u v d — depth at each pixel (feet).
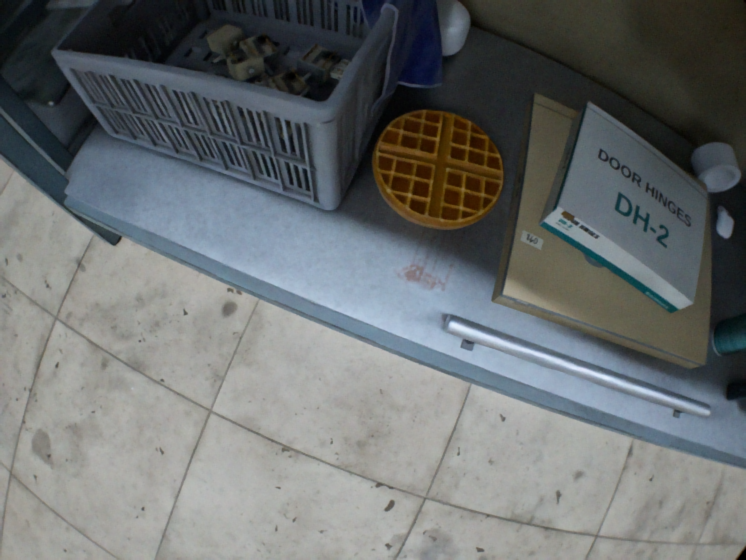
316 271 1.747
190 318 2.442
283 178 1.691
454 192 1.725
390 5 1.248
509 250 1.671
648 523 2.079
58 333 2.377
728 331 1.554
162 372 2.347
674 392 1.618
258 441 2.261
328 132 1.222
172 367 2.358
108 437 2.214
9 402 2.215
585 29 1.940
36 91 2.228
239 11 2.184
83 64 1.243
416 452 2.265
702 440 1.539
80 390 2.284
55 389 2.272
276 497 2.172
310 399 2.337
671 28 1.547
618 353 1.673
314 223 1.803
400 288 1.736
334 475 2.220
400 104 1.987
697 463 2.187
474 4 2.172
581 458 2.245
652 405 1.603
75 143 2.133
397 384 2.371
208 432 2.262
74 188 1.838
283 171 1.630
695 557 1.936
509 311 1.719
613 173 1.538
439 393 2.360
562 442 2.277
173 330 2.419
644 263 1.438
